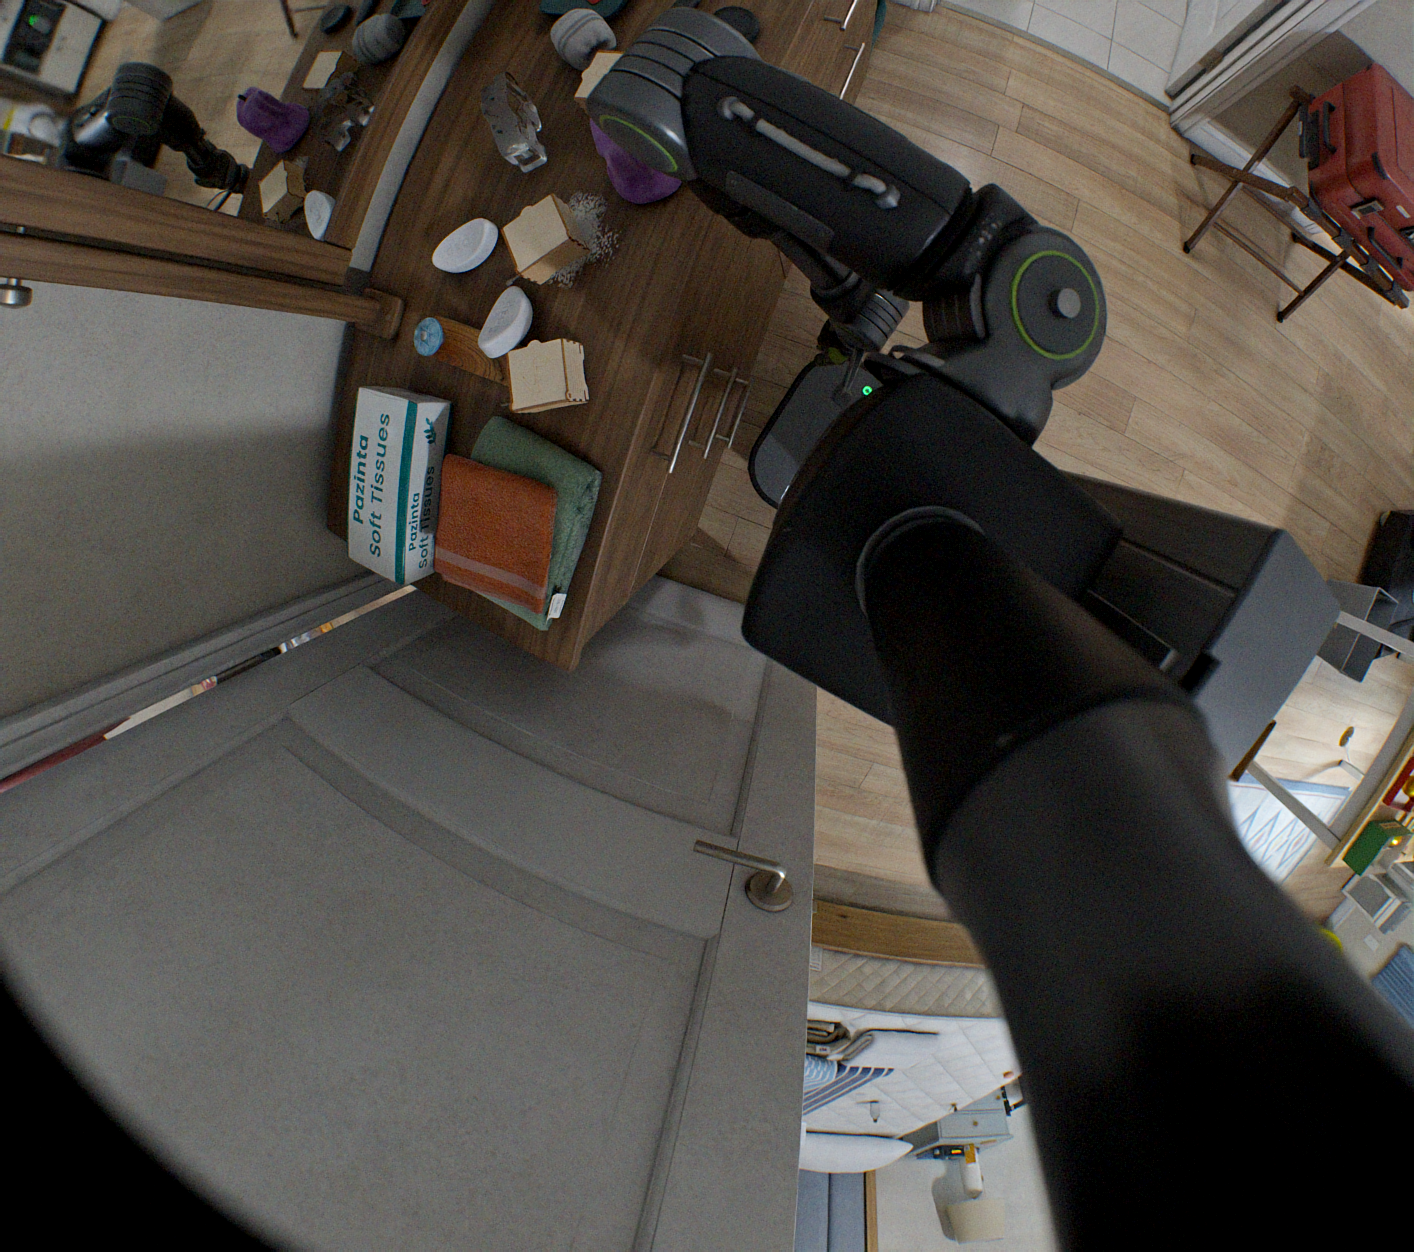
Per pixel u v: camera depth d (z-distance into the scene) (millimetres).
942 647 110
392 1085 153
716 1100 233
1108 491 295
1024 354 232
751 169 236
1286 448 1193
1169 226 1158
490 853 440
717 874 520
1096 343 234
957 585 133
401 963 261
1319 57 523
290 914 240
